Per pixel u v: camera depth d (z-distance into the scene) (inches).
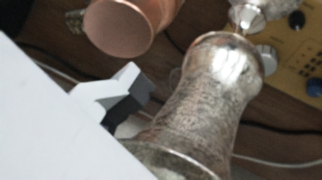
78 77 25.97
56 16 22.95
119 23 11.45
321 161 25.78
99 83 6.21
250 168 28.19
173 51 22.70
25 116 4.72
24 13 22.70
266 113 24.27
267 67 18.40
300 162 26.55
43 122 4.83
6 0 22.37
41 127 4.79
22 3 22.25
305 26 17.32
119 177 5.18
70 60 25.09
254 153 27.01
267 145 26.17
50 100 5.04
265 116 24.46
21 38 24.79
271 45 18.37
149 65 23.84
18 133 4.56
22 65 5.02
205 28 21.15
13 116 4.62
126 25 11.45
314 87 18.60
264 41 18.32
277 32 17.84
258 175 28.51
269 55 17.99
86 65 25.06
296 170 27.19
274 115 24.23
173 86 24.55
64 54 24.86
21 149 4.50
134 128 27.85
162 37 22.21
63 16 22.83
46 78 5.20
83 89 5.91
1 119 4.51
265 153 26.75
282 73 19.30
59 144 4.84
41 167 4.55
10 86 4.77
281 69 19.16
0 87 4.68
